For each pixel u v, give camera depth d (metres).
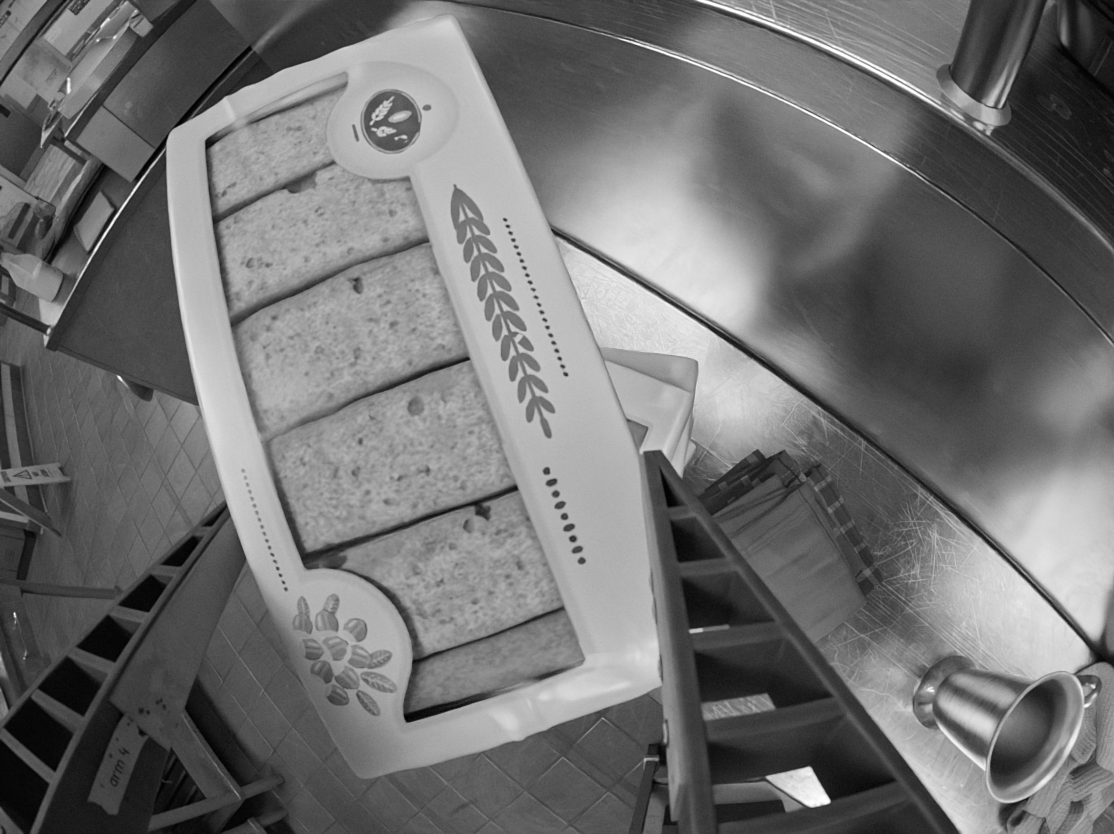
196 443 1.781
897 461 0.400
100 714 0.057
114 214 0.879
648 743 1.184
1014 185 0.123
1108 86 0.098
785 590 0.369
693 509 0.094
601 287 0.503
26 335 2.743
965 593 0.353
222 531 0.106
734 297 0.389
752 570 0.078
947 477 0.346
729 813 0.860
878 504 0.396
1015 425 0.227
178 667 0.081
